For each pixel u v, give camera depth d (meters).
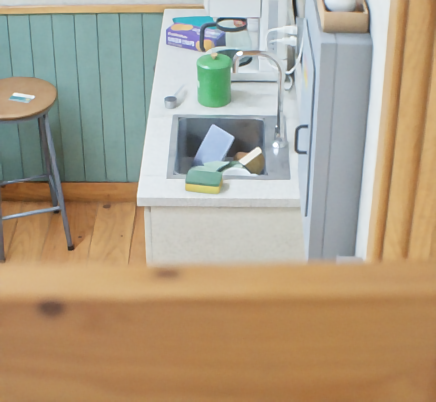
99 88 4.070
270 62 3.166
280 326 0.641
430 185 1.578
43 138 4.044
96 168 4.281
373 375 0.667
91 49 3.973
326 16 1.803
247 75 3.319
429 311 0.638
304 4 3.394
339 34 1.813
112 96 4.090
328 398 0.678
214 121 3.137
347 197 1.964
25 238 4.135
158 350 0.650
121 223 4.228
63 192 4.339
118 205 4.340
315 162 1.921
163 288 0.632
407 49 1.460
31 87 3.831
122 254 4.048
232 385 0.669
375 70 1.763
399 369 0.665
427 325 0.644
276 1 3.171
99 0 3.866
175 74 3.384
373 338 0.649
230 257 2.884
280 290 0.631
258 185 2.813
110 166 4.275
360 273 0.645
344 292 0.629
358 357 0.658
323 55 1.797
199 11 3.837
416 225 1.621
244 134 3.161
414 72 1.481
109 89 4.072
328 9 1.840
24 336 0.641
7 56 3.991
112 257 4.031
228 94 3.189
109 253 4.053
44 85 3.844
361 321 0.640
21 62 4.006
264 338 0.646
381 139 1.591
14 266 0.650
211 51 3.443
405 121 1.527
